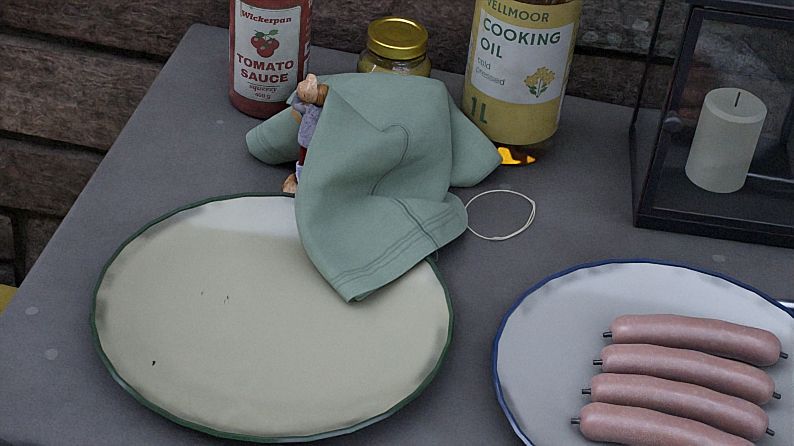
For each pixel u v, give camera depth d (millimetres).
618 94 1202
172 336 910
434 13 1194
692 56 947
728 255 1036
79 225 994
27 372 879
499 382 880
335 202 987
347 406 864
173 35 1259
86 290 942
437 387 902
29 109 1352
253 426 840
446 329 917
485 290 980
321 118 968
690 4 929
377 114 1053
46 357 890
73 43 1304
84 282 948
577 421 867
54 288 941
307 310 941
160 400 847
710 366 902
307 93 975
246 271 966
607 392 880
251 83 1092
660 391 880
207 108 1121
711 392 882
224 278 959
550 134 1090
